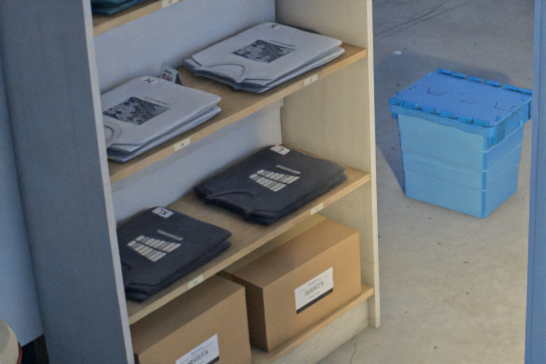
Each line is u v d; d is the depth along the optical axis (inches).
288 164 143.48
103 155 110.76
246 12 140.75
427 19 242.63
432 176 177.58
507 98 176.42
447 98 176.33
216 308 129.41
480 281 162.19
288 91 129.56
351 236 145.12
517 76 219.12
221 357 131.83
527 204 179.83
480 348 149.30
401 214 177.22
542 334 78.78
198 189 138.14
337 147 145.99
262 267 138.80
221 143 142.58
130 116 120.45
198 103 122.15
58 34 108.10
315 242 143.60
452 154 174.13
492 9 247.47
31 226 120.98
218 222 134.38
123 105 122.44
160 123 118.54
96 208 113.40
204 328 128.54
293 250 142.03
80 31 106.14
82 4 104.79
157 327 125.42
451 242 170.65
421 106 174.03
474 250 168.87
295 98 147.17
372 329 152.63
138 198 133.92
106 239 114.14
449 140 173.33
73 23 106.35
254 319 137.88
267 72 129.22
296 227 146.49
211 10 136.20
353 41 139.18
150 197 135.37
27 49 111.55
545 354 79.21
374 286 150.34
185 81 130.66
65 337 124.41
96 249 115.65
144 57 129.85
